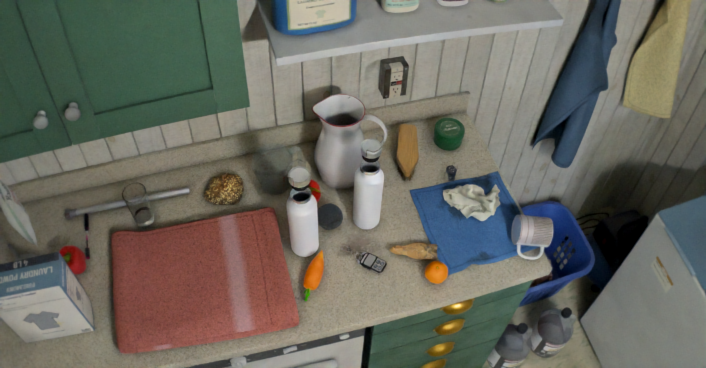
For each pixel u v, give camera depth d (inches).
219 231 61.22
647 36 71.04
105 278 58.43
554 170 93.82
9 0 34.06
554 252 104.14
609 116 86.55
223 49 43.61
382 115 71.18
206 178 67.31
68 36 38.45
